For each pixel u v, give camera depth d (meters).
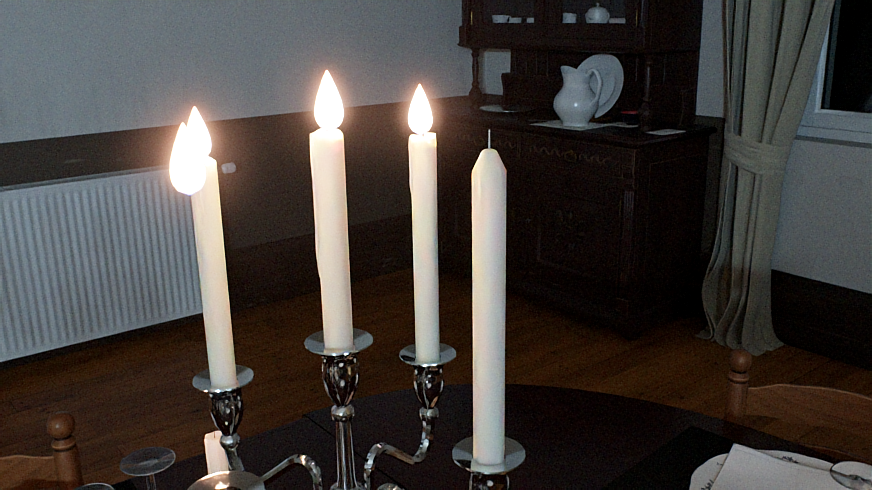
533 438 1.341
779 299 3.572
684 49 3.547
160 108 3.657
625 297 3.592
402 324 3.894
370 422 1.403
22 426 2.973
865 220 3.221
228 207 3.968
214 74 3.781
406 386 3.251
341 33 4.151
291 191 4.167
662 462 1.257
